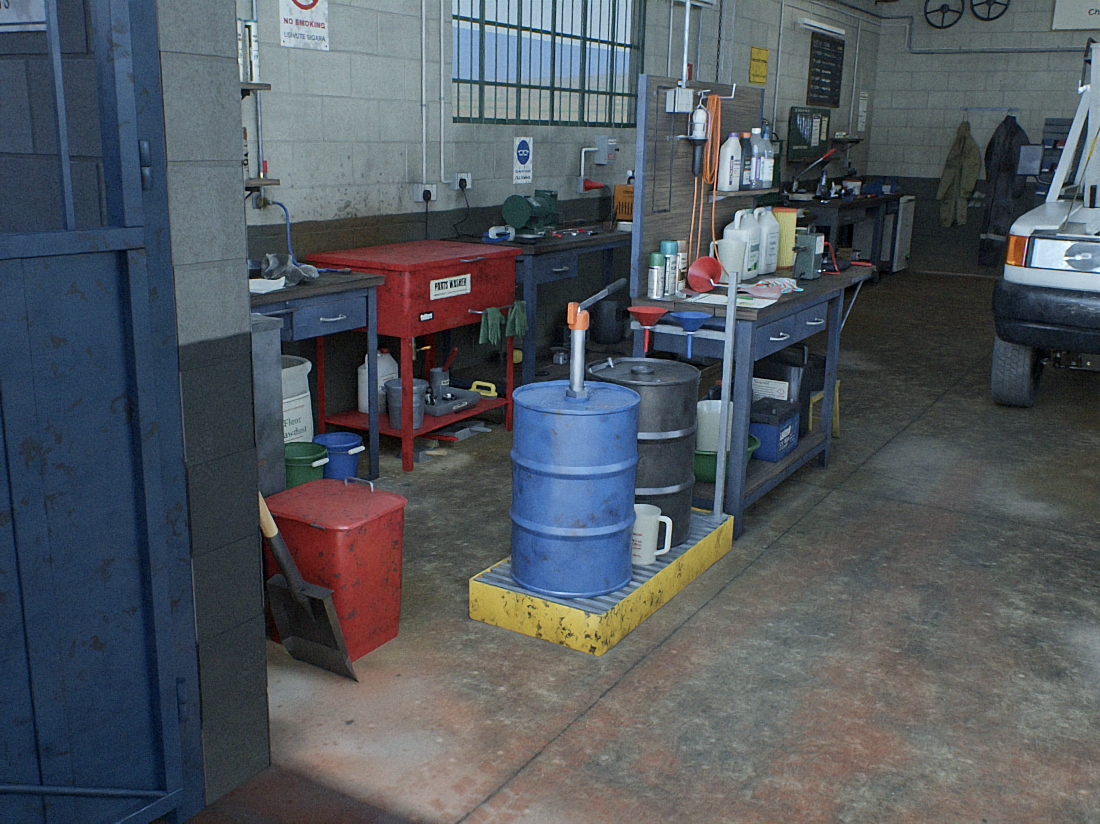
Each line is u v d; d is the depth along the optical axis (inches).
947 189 481.91
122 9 75.12
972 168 473.37
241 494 93.31
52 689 80.29
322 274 176.22
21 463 75.42
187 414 86.96
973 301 403.83
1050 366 290.80
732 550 157.11
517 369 241.23
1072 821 96.43
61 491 78.56
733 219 188.59
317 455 171.05
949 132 478.10
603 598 127.88
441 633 129.20
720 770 102.83
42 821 81.81
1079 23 443.48
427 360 222.97
